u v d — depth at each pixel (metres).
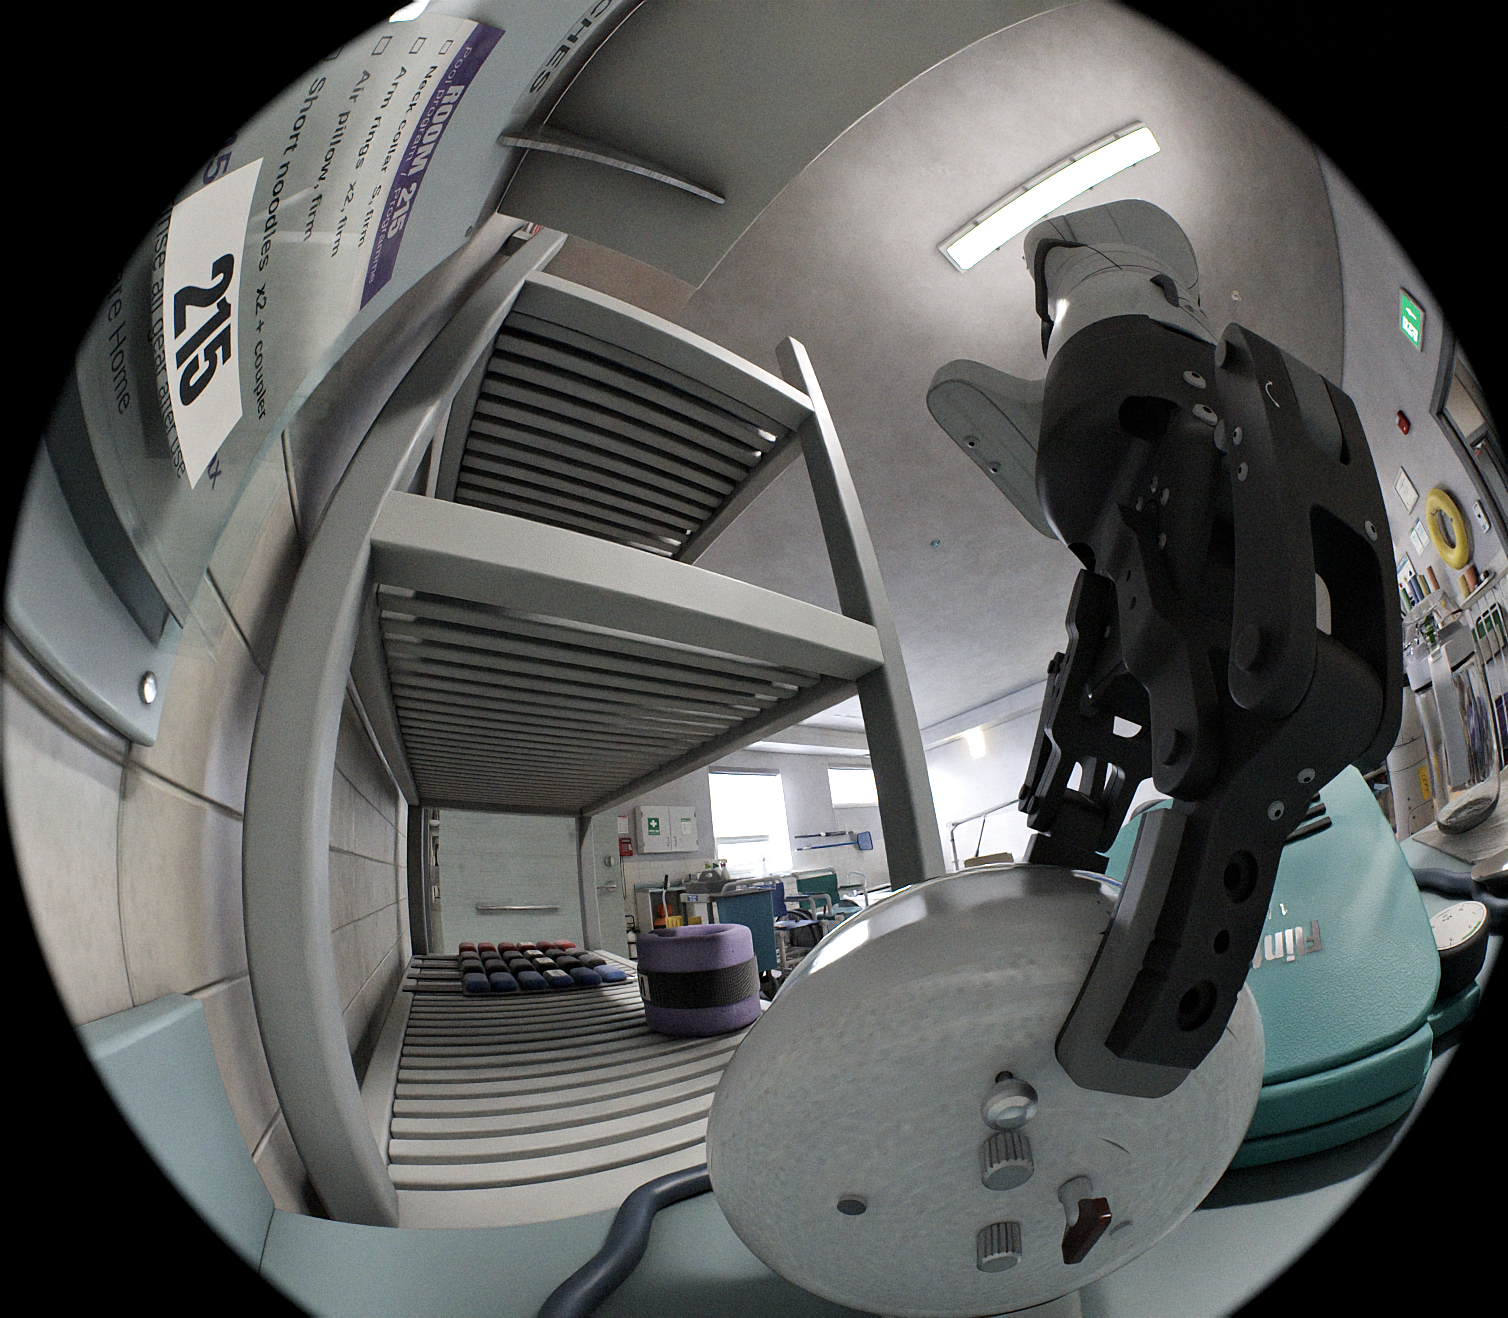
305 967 0.096
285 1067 0.067
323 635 0.144
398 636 0.287
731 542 2.912
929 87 0.509
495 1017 0.412
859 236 1.165
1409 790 0.150
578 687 0.413
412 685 0.363
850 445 2.241
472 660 0.333
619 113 0.155
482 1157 0.141
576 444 0.548
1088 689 0.099
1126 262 0.083
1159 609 0.053
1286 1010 0.058
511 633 0.320
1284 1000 0.062
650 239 0.291
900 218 1.077
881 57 0.108
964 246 1.121
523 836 2.157
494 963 0.610
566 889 2.201
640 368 0.452
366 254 0.078
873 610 0.424
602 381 0.458
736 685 0.454
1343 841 0.084
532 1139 0.172
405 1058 0.238
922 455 2.327
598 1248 0.072
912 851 0.350
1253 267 0.667
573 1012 0.473
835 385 1.872
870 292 1.409
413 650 0.300
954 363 0.132
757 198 0.264
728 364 0.452
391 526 0.179
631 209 0.256
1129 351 0.070
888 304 1.462
